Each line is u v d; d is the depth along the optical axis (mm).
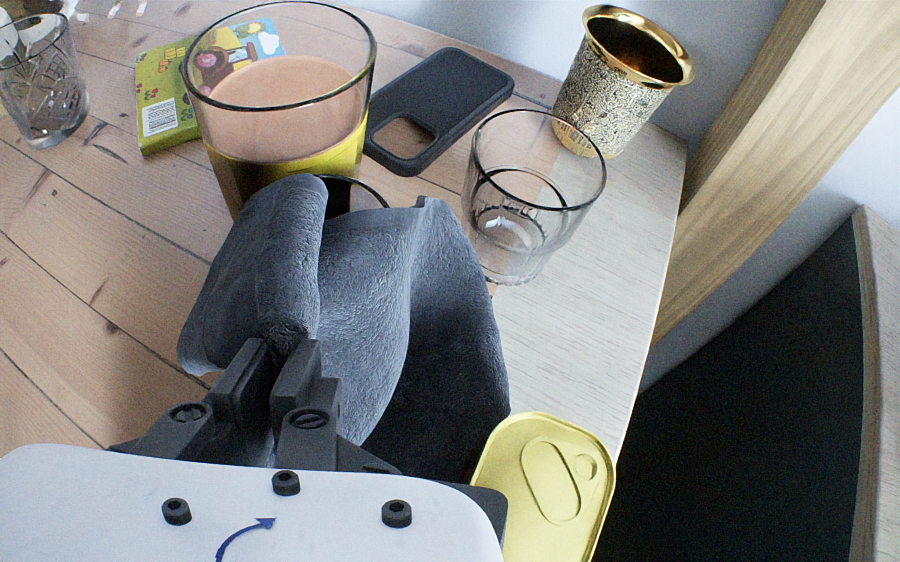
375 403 205
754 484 429
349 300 179
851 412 330
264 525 66
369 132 374
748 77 381
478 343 264
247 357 138
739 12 360
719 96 438
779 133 345
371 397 203
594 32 357
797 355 458
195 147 360
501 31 489
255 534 64
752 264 578
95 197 325
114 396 261
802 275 507
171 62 390
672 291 545
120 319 285
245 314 155
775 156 363
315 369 148
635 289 357
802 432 391
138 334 283
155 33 431
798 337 469
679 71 340
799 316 483
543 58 495
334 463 97
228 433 115
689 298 541
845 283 411
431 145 374
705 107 455
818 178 354
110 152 348
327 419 117
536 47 488
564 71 497
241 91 236
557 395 309
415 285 274
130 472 74
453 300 279
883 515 248
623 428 304
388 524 70
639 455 764
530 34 479
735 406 546
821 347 417
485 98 412
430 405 263
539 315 334
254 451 129
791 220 501
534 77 457
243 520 66
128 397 263
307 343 150
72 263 297
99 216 318
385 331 196
